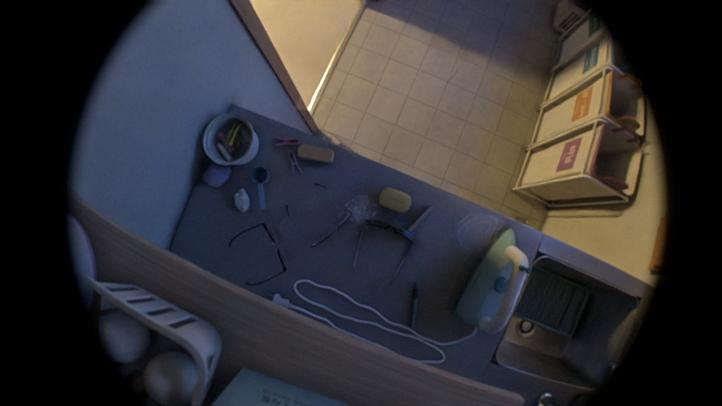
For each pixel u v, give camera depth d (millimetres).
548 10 1638
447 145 1589
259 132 718
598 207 1180
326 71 1604
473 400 301
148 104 466
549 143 1454
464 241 708
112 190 457
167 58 460
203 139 645
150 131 499
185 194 693
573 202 1377
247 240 705
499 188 1580
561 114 1350
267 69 826
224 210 709
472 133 1593
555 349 926
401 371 302
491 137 1593
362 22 1622
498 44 1621
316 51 1612
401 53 1613
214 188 711
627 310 741
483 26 1626
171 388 238
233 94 718
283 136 718
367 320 698
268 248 705
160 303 283
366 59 1610
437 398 301
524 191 1580
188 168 665
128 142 455
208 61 571
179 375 250
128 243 307
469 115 1598
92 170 394
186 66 516
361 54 1612
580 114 1166
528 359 812
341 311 699
